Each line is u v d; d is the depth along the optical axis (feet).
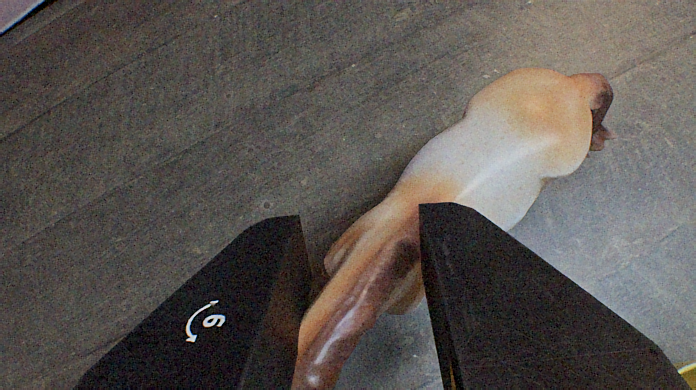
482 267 0.262
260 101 0.975
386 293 0.354
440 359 0.275
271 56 1.015
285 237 0.333
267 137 0.941
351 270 0.366
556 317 0.212
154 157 0.966
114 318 0.850
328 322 0.319
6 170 1.024
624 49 0.899
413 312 0.779
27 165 1.018
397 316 0.780
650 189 0.790
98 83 1.071
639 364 0.174
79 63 1.108
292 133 0.936
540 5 0.966
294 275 0.329
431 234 0.308
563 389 0.170
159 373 0.210
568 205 0.804
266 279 0.281
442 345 0.257
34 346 0.852
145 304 0.851
